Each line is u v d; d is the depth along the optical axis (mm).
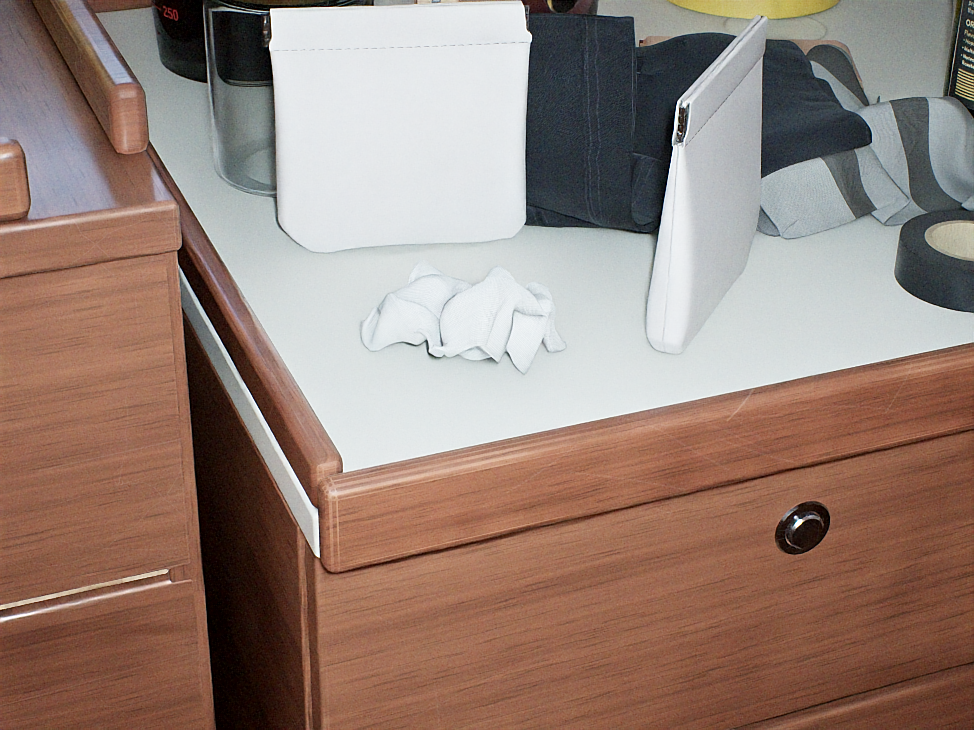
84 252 604
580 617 683
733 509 687
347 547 597
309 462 594
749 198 741
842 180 789
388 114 747
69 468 656
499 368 690
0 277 597
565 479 620
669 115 811
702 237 681
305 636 655
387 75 740
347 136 748
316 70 735
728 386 680
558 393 674
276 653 706
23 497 654
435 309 680
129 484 669
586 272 764
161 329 642
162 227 610
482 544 646
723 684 734
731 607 714
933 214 776
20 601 676
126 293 630
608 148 755
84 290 623
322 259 770
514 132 759
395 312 675
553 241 790
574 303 738
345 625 639
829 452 664
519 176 769
